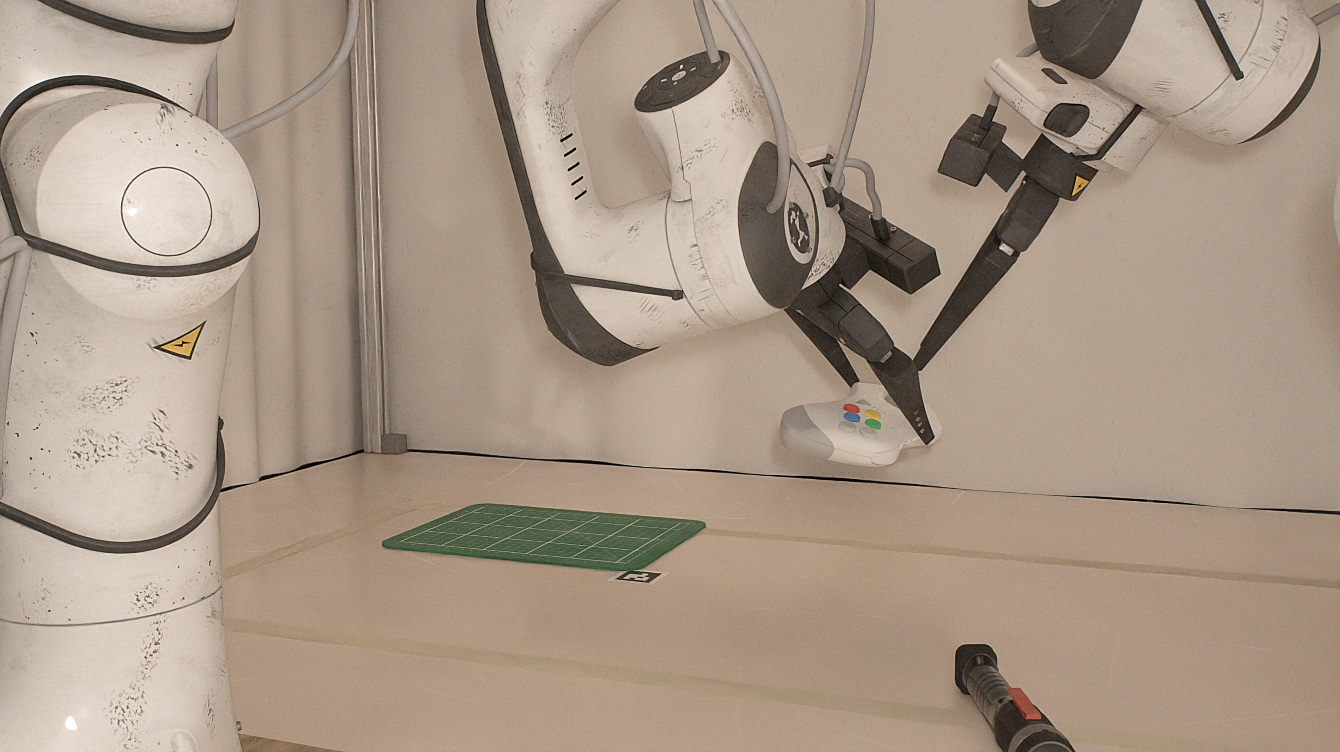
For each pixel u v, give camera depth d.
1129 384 1.554
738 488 1.642
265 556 1.317
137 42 0.632
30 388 0.578
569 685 0.941
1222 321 1.497
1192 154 1.495
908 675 0.957
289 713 0.890
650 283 0.793
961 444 1.624
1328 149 1.451
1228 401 1.502
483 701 0.910
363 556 1.315
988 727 0.856
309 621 1.099
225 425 1.668
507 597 1.166
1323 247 1.464
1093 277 1.555
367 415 1.916
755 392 1.725
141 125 0.538
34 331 0.562
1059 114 0.851
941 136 1.596
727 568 1.259
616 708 0.895
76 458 0.592
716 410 1.757
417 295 1.923
